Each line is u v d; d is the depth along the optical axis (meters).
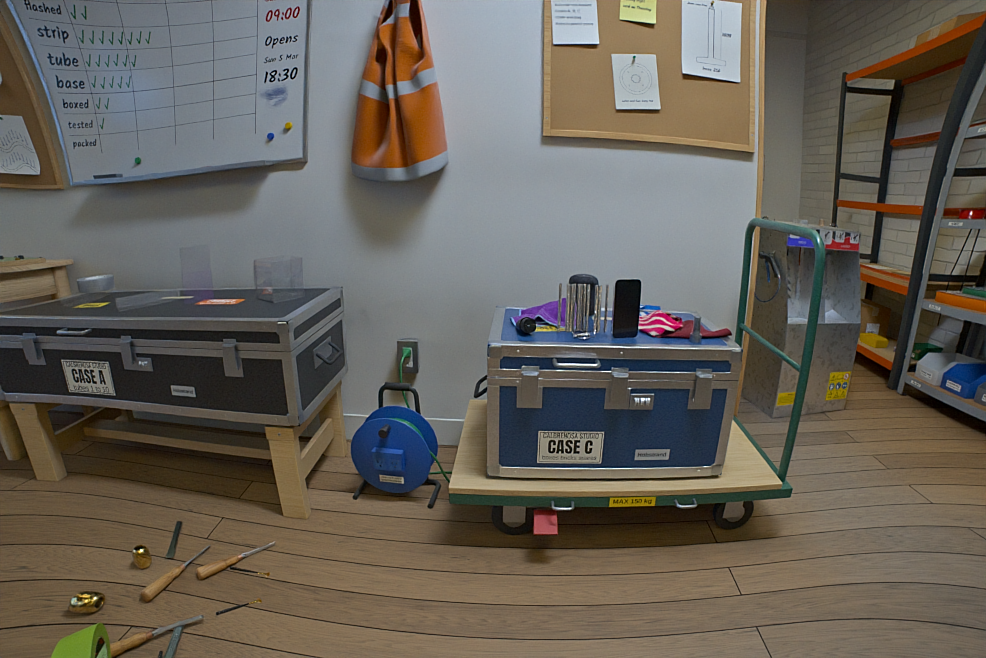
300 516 1.470
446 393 1.923
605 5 1.511
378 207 1.748
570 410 1.301
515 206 1.730
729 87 1.564
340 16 1.561
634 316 1.310
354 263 1.805
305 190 1.739
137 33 1.575
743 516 1.407
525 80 1.611
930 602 1.076
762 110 1.583
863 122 3.159
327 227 1.773
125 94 1.636
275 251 1.803
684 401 1.283
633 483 1.341
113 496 1.454
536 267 1.783
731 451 1.485
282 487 1.444
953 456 1.738
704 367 1.256
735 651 0.979
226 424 1.998
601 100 1.607
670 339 1.318
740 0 1.474
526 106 1.636
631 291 1.290
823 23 3.554
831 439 1.933
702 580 1.224
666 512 1.538
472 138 1.673
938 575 1.157
